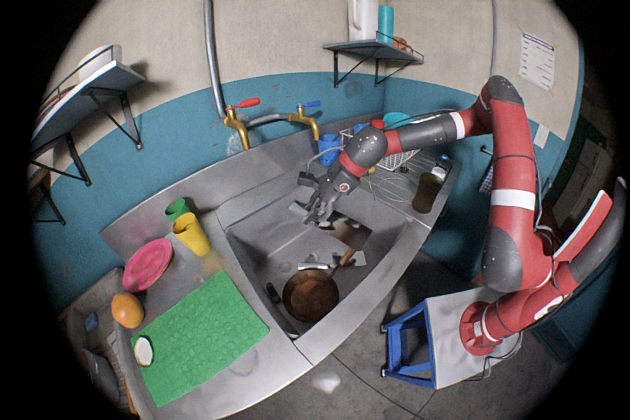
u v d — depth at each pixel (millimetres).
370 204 628
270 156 645
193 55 292
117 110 196
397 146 491
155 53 204
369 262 667
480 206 809
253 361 212
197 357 186
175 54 251
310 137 740
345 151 412
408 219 516
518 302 192
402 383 565
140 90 229
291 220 704
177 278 331
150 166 348
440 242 1161
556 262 118
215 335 237
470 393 327
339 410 467
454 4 341
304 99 645
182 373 142
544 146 364
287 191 629
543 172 408
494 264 206
